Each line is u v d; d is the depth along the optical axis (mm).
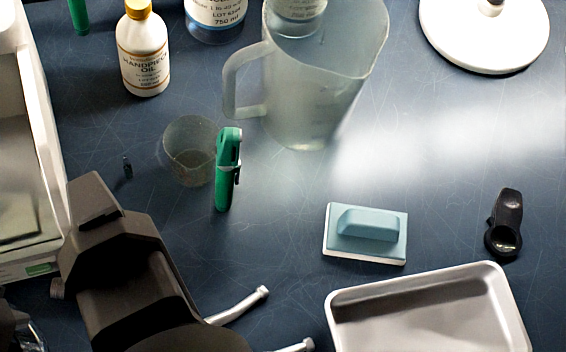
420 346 805
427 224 873
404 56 980
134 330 360
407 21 1006
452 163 913
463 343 811
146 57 838
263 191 872
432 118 940
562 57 1003
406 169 903
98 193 428
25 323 487
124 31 821
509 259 863
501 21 984
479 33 976
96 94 910
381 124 929
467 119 944
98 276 382
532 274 857
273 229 852
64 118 891
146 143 886
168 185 864
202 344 341
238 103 923
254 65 951
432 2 999
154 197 856
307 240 850
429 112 944
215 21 911
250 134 905
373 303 822
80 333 779
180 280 410
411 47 987
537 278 855
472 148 926
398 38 992
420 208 881
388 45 985
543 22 1002
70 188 438
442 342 809
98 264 379
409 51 984
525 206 896
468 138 932
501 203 883
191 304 423
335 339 771
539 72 988
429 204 885
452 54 967
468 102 956
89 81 918
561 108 966
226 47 960
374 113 935
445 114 945
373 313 817
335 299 802
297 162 894
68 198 432
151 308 359
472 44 971
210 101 921
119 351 360
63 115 893
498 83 974
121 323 356
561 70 993
